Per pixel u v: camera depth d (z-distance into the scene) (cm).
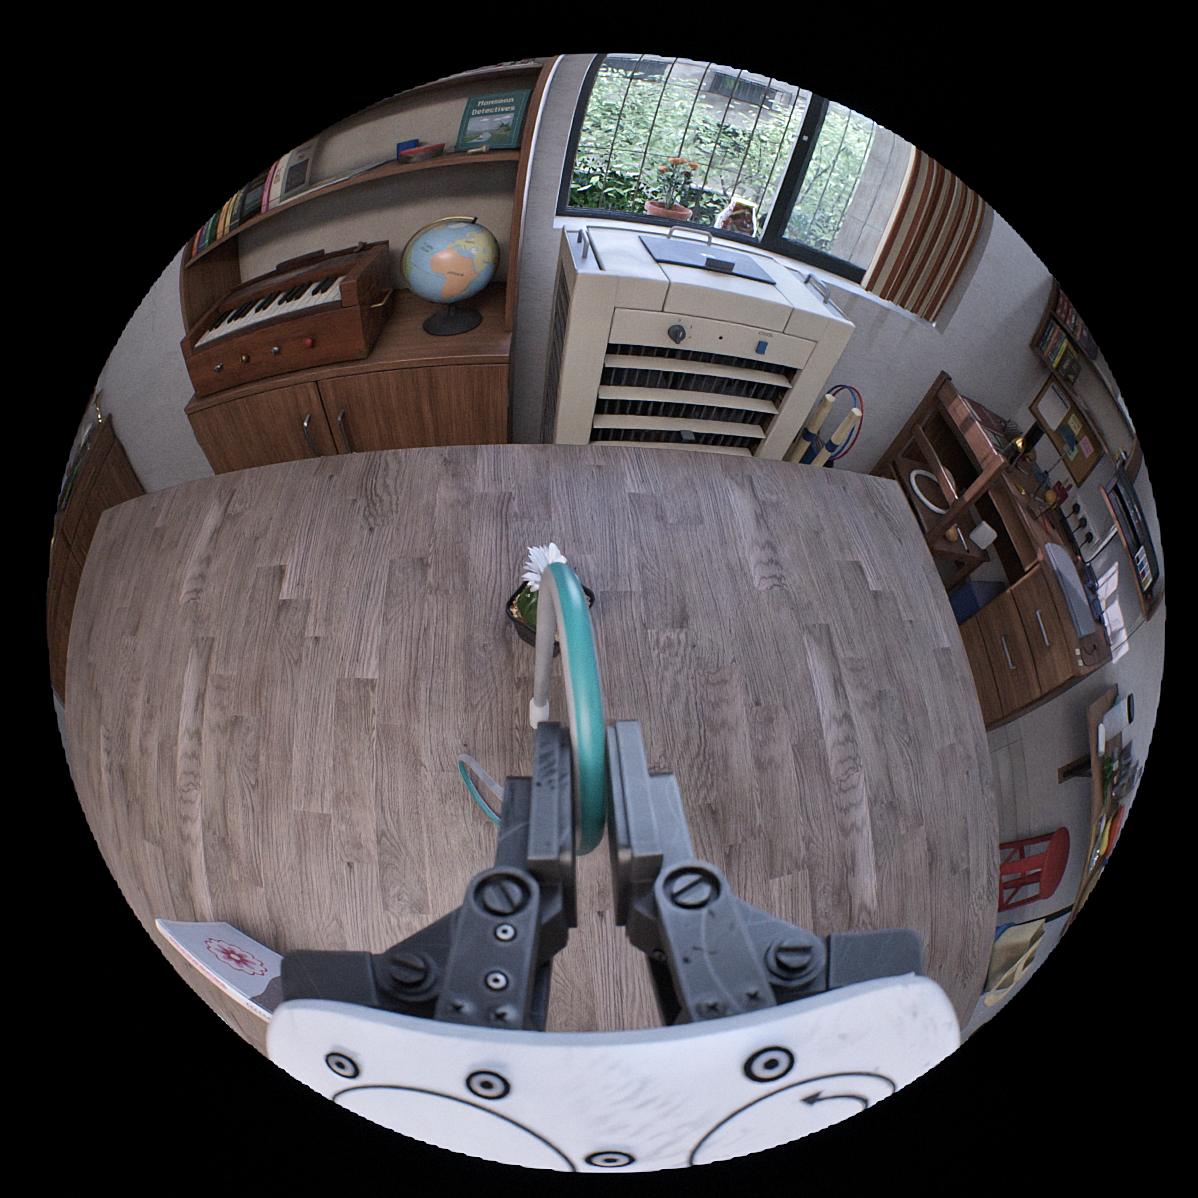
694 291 69.2
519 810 9.0
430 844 47.2
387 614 58.8
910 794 57.6
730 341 79.9
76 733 33.3
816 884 50.5
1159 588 49.1
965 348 112.7
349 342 74.2
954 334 108.5
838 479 84.6
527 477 72.2
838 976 5.3
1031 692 102.1
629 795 8.4
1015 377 117.1
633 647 62.1
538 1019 6.0
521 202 60.4
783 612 68.1
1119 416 57.5
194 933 23.5
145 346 65.2
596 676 10.3
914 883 51.1
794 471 83.0
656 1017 40.6
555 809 8.1
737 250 86.7
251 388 73.9
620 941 45.2
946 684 67.4
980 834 55.3
